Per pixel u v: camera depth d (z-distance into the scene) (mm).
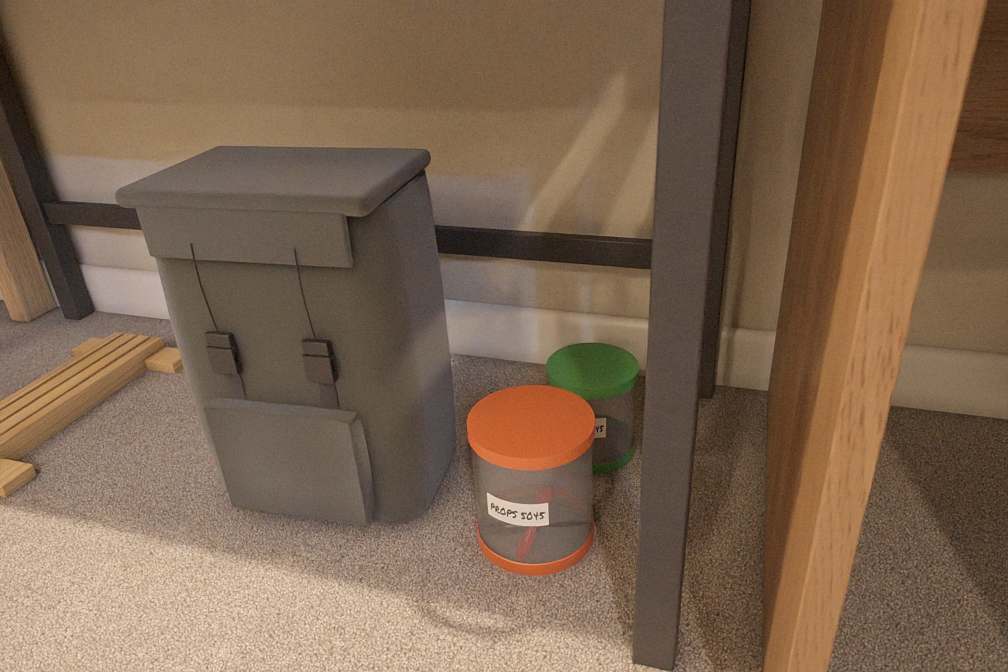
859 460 414
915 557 815
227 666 731
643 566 649
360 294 741
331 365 773
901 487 917
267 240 719
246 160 817
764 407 1085
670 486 599
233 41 1140
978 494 900
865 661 703
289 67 1131
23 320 1467
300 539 885
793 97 937
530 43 1005
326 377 780
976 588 773
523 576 817
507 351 1237
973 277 971
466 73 1051
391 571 833
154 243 754
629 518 891
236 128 1212
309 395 815
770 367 1105
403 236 757
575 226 1110
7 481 980
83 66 1247
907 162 336
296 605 796
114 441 1086
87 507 956
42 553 885
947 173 924
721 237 988
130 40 1195
